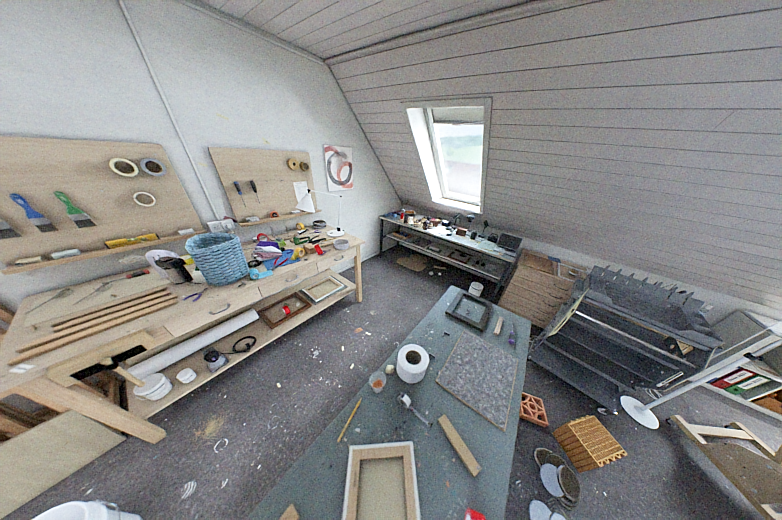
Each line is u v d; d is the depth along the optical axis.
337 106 1.941
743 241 1.272
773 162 0.902
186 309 1.003
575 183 1.556
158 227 1.256
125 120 1.014
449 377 0.914
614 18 0.789
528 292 2.231
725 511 1.085
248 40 1.263
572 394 1.648
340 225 2.624
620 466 1.241
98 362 0.760
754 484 1.073
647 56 0.831
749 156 0.928
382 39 1.293
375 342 1.953
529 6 0.862
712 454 1.241
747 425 1.518
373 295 2.588
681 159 1.079
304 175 1.931
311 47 1.480
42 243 0.938
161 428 1.170
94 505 0.750
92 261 1.103
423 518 0.541
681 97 0.882
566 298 2.007
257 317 1.755
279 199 1.828
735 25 0.667
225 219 1.561
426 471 0.629
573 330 1.659
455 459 0.662
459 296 1.445
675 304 1.267
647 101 0.952
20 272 0.931
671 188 1.231
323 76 1.724
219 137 1.345
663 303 1.306
